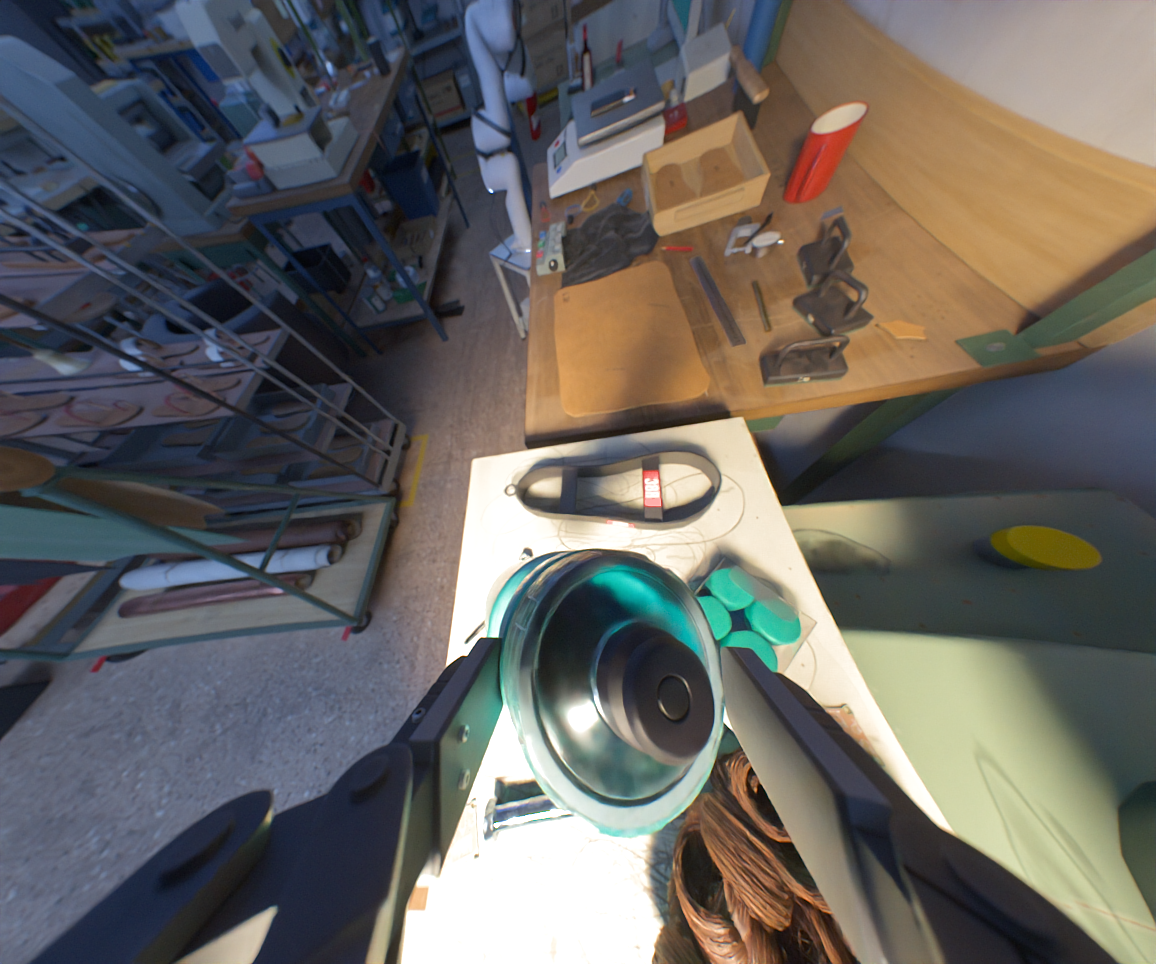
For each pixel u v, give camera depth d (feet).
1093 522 1.487
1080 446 1.678
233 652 5.039
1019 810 0.924
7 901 4.316
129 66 14.392
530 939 0.866
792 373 1.722
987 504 1.566
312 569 4.796
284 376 6.077
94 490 2.865
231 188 5.545
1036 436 1.783
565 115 5.642
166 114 6.208
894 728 0.998
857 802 0.166
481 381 6.755
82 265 2.983
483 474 1.564
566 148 3.463
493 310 7.908
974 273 1.838
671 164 3.036
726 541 1.161
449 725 0.206
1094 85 1.684
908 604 1.446
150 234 3.137
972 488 2.027
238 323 5.423
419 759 0.198
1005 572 1.449
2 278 3.106
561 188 3.368
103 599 6.086
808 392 1.727
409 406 6.904
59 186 8.803
